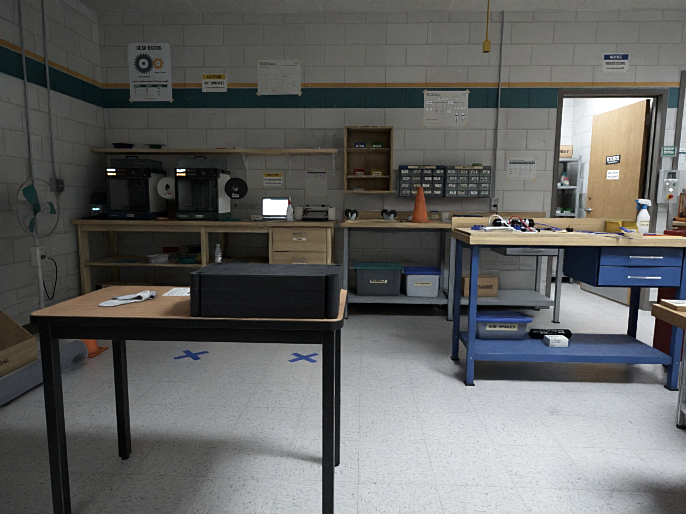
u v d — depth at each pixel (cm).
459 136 445.3
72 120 408.8
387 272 419.7
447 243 458.9
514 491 171.8
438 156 448.5
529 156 444.9
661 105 434.4
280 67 443.9
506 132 443.0
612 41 428.6
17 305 346.4
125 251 474.0
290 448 200.2
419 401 247.9
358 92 444.1
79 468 184.2
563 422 225.7
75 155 413.4
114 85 453.2
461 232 282.0
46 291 344.8
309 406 240.9
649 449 201.7
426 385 269.3
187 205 433.6
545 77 435.1
